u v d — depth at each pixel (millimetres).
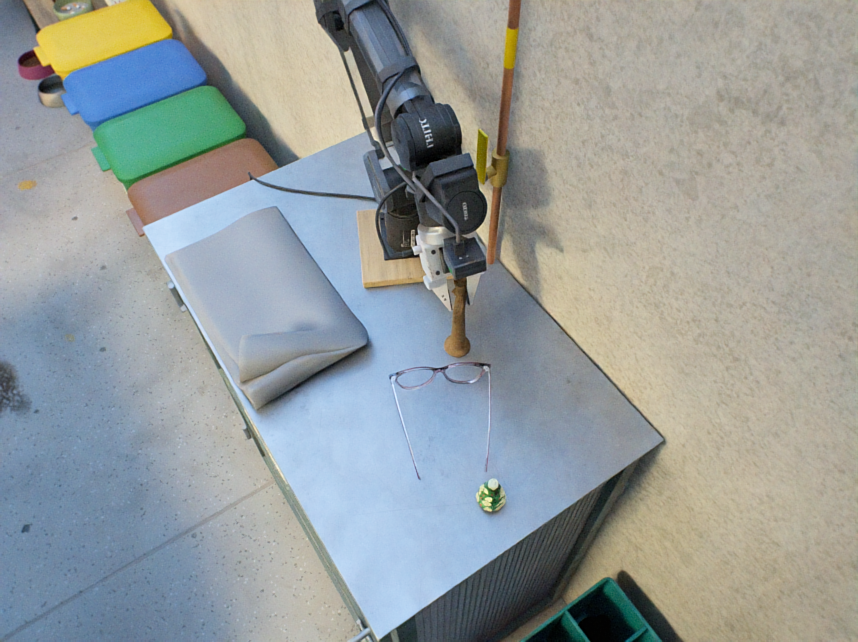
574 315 1002
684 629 1185
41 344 2130
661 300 811
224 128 1861
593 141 781
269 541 1785
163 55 2043
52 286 2257
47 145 2640
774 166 591
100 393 2032
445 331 1042
